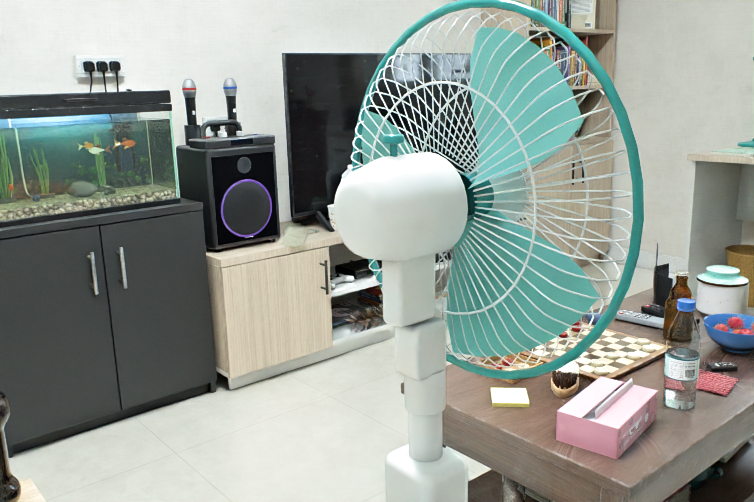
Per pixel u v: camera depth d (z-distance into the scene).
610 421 1.289
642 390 1.412
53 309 2.214
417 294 0.769
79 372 2.298
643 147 4.069
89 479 2.086
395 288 0.756
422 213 0.701
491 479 1.777
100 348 2.329
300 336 2.768
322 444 2.249
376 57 3.037
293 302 2.720
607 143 4.123
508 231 0.722
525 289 0.783
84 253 2.247
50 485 2.060
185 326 2.513
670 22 3.828
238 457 2.185
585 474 1.258
